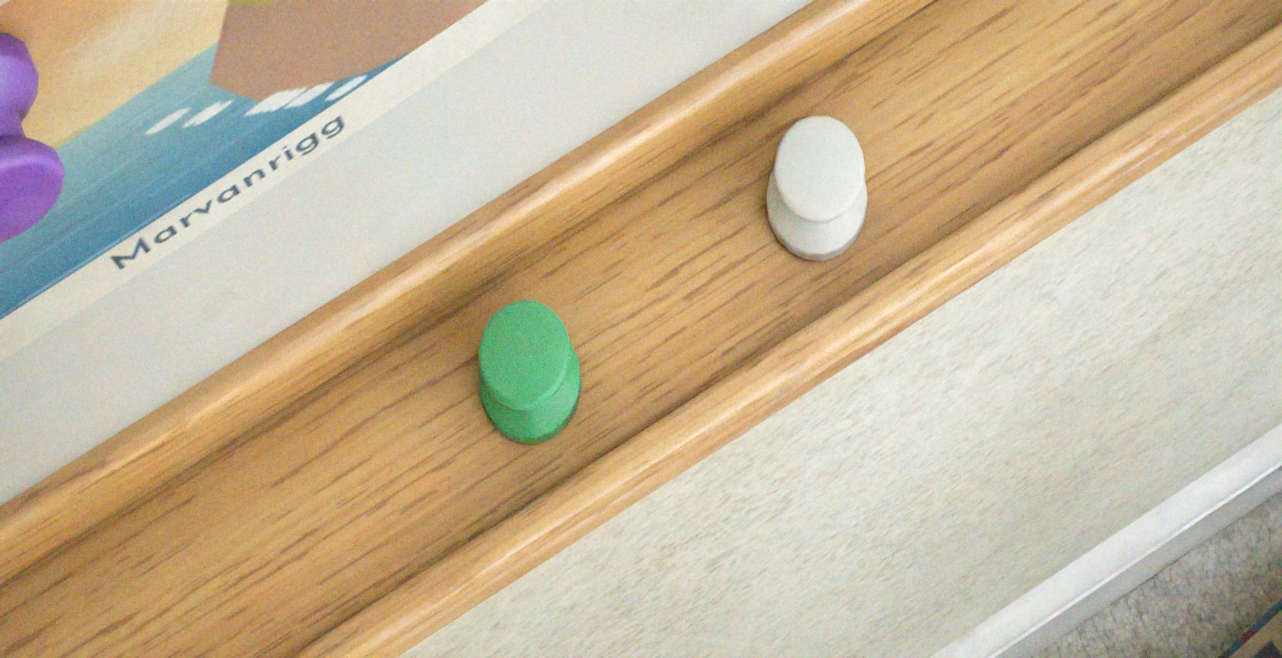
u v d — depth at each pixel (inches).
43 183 15.08
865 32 22.44
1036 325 37.96
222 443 21.74
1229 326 46.09
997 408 40.92
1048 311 37.68
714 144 22.53
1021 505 48.69
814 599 44.91
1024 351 38.85
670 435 21.44
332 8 17.22
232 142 17.92
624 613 37.98
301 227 19.79
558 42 19.71
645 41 20.60
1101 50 22.65
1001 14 22.79
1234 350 48.18
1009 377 39.67
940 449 40.99
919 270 21.78
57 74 15.96
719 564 38.85
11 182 14.86
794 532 39.93
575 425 21.82
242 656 21.35
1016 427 42.86
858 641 50.57
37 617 21.51
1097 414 45.79
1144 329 42.33
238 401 21.20
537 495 21.66
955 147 22.43
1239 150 36.38
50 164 14.98
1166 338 43.88
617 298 22.14
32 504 20.81
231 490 21.77
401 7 17.73
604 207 22.39
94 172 17.19
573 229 22.34
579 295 22.16
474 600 21.59
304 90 17.90
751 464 35.21
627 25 20.16
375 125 19.09
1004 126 22.47
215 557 21.60
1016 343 38.16
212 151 17.86
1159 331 43.11
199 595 21.51
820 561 42.69
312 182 19.27
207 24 16.50
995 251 21.95
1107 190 22.39
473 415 21.88
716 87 21.68
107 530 21.71
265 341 21.14
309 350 21.20
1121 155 22.02
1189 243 39.22
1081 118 22.47
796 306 22.06
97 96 16.44
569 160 21.51
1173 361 45.80
